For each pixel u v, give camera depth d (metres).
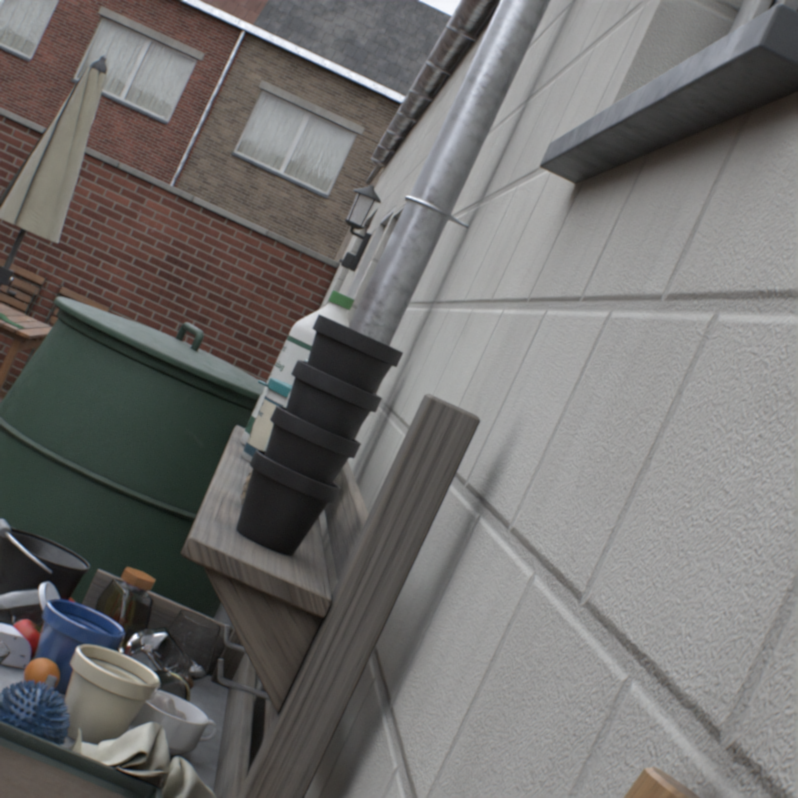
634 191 1.340
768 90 0.982
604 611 0.861
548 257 1.652
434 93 8.056
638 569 0.834
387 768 1.254
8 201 8.989
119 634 2.194
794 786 0.537
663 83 1.161
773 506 0.680
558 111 2.175
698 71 1.047
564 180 1.799
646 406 0.973
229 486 1.786
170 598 2.869
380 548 1.356
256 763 1.380
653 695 0.721
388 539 1.356
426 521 1.358
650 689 0.729
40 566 2.325
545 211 1.838
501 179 2.530
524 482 1.239
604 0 2.242
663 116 1.189
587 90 1.965
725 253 0.952
